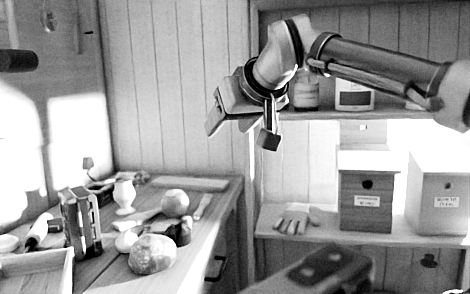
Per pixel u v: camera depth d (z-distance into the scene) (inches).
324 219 45.60
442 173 37.11
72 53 46.09
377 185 40.12
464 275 46.59
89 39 49.73
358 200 41.00
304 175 50.60
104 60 53.96
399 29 44.09
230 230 51.93
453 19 42.34
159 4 50.31
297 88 40.13
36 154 40.56
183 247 31.83
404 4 43.33
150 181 51.56
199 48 50.29
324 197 50.60
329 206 49.75
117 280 27.11
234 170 52.85
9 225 36.48
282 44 15.33
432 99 10.69
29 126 38.85
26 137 38.42
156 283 26.56
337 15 45.40
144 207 41.68
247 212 42.29
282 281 7.33
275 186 51.91
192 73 51.27
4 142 29.37
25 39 37.95
